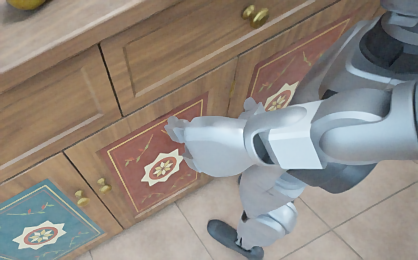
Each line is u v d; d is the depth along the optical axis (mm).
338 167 342
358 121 205
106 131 501
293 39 552
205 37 442
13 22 352
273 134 253
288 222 589
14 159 452
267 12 411
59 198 617
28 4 333
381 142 196
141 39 387
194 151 347
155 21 369
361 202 922
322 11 526
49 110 409
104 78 404
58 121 434
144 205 893
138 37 377
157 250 990
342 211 920
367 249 851
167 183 840
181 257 959
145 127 559
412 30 288
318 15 529
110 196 712
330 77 362
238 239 856
